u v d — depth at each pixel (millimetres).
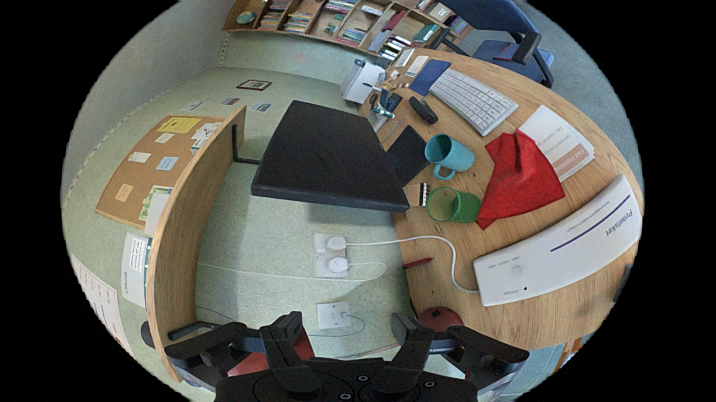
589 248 64
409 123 588
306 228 510
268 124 745
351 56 1379
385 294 464
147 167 338
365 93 1051
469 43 814
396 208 375
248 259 381
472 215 329
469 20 259
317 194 303
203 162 299
